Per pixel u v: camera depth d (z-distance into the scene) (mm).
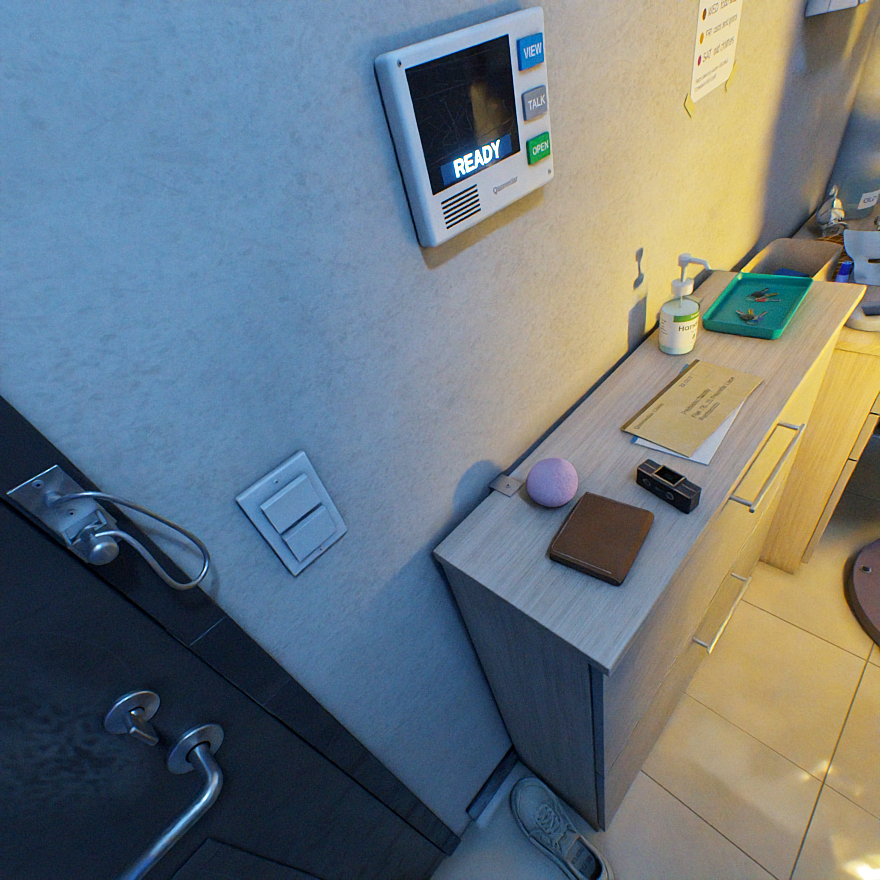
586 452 723
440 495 640
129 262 314
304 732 599
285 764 607
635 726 854
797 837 1069
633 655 610
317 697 606
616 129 635
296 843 687
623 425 741
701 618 972
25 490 308
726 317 896
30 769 385
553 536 625
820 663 1302
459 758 1010
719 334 868
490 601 633
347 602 583
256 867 633
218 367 378
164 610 408
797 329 831
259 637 504
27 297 285
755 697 1275
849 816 1077
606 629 520
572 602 552
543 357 700
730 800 1135
